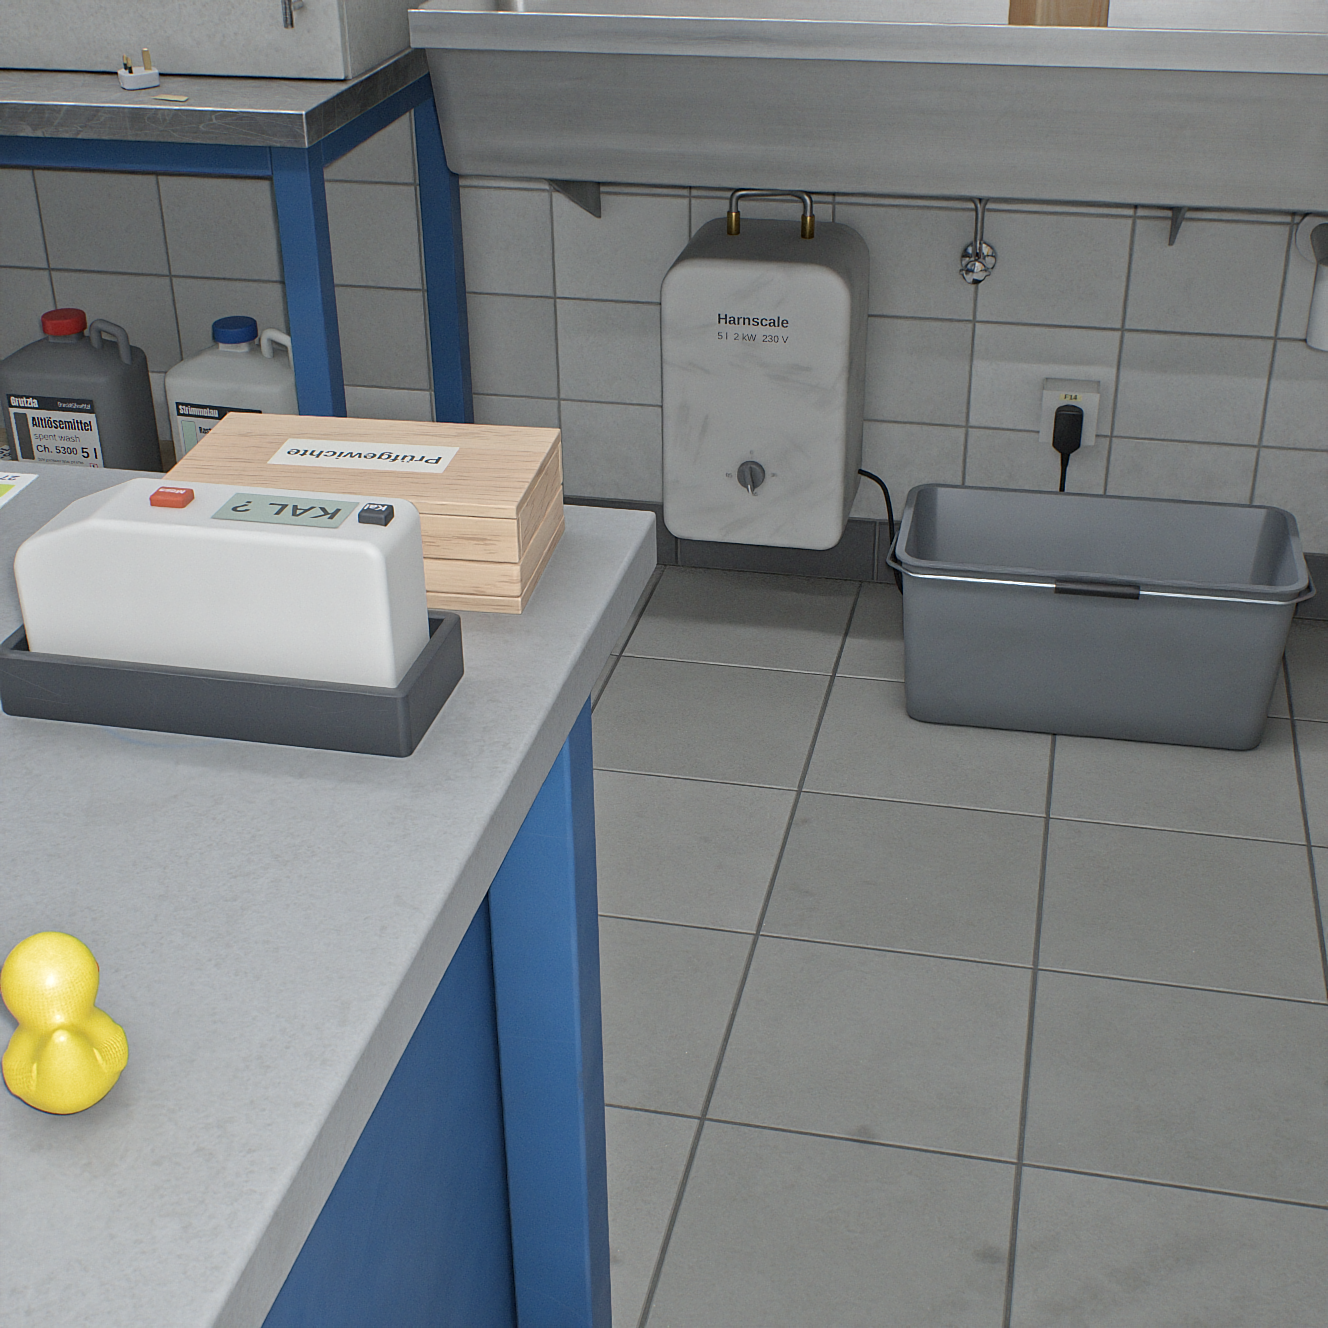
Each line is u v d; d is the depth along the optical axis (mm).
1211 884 2151
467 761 713
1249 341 2555
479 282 2759
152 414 2716
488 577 812
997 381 2658
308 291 2216
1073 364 2623
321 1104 547
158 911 631
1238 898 2127
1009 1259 1663
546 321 2765
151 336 2920
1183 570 2531
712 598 2805
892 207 2578
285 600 706
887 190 2142
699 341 2491
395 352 2842
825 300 2427
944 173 2118
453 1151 927
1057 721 2432
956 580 2331
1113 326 2586
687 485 2592
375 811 683
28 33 2253
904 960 2036
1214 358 2576
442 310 2712
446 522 803
